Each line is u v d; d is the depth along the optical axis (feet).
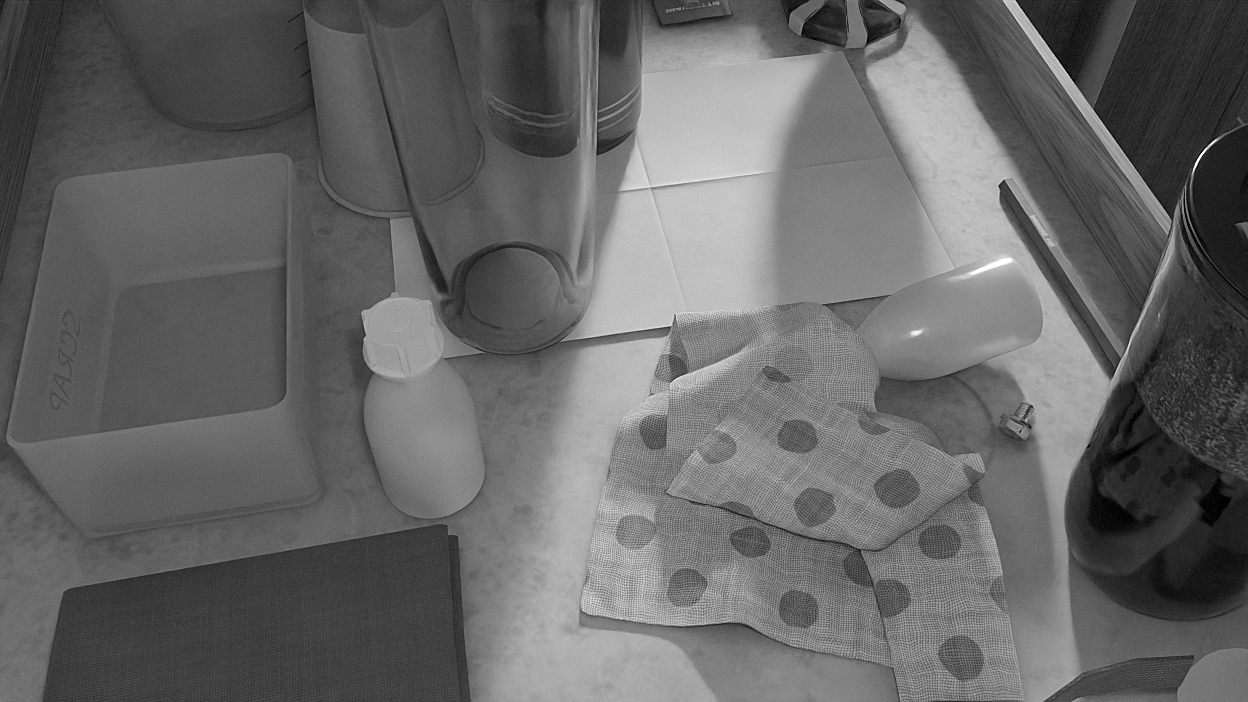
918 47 1.934
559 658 1.228
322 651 1.172
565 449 1.404
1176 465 1.047
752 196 1.689
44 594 1.278
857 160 1.740
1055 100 1.688
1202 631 1.247
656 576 1.285
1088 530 1.218
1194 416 0.995
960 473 1.257
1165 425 1.034
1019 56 1.775
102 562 1.304
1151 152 3.845
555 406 1.446
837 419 1.338
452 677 1.155
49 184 1.716
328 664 1.163
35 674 1.218
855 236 1.634
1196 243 0.918
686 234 1.638
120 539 1.323
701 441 1.376
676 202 1.681
